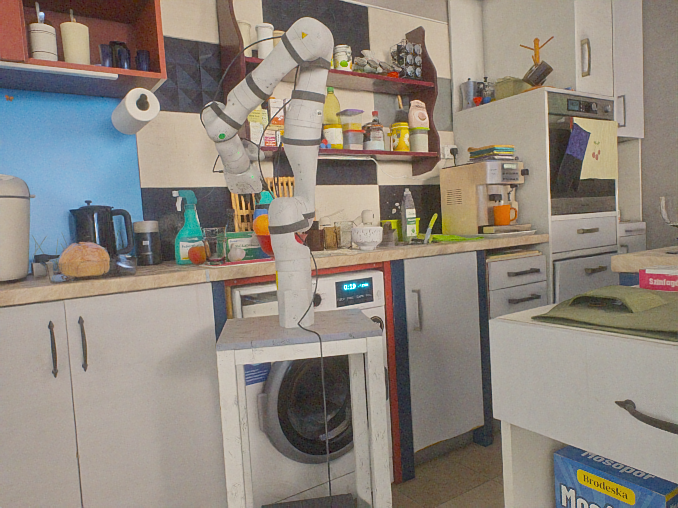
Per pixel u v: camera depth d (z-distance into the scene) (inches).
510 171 95.14
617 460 25.17
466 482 77.29
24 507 50.51
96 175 74.06
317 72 48.27
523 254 94.37
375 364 46.93
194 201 72.02
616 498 30.20
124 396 55.39
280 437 64.45
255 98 48.56
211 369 60.75
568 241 100.18
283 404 64.62
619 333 25.72
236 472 45.65
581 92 101.11
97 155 74.09
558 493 33.45
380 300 74.87
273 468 65.89
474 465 82.34
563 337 27.01
